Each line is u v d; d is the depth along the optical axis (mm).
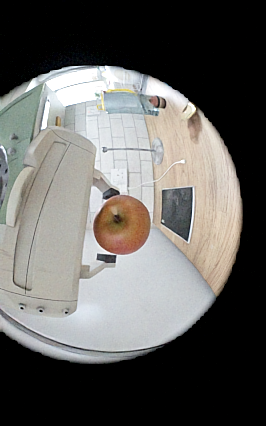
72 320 137
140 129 491
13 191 57
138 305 161
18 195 59
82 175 104
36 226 75
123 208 106
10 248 59
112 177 570
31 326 102
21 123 305
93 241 493
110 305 174
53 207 83
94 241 493
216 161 102
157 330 87
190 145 180
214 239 130
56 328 113
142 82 233
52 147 96
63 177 93
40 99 266
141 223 96
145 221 98
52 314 59
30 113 280
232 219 77
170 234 373
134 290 206
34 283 61
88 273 92
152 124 388
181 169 264
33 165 80
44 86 234
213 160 111
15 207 59
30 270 65
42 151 84
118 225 104
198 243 192
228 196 87
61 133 98
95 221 116
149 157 526
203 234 175
